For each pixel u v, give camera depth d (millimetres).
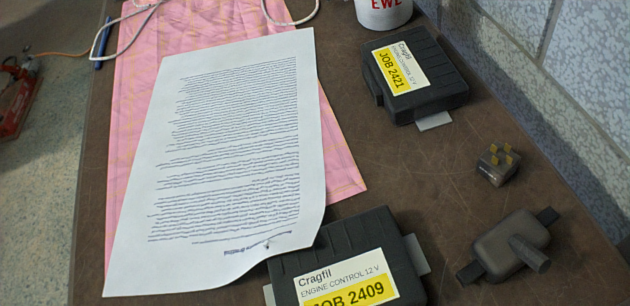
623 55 303
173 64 547
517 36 449
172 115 482
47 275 1367
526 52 449
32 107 2052
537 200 329
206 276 342
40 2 2919
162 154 444
